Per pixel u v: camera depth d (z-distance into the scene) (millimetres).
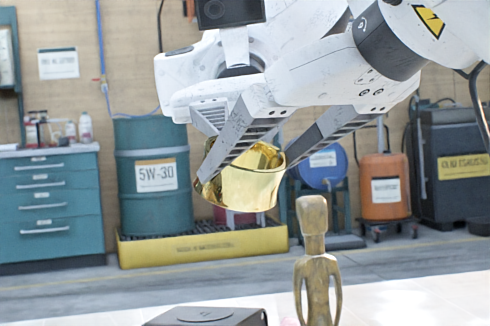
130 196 6919
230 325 1021
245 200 683
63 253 6826
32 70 7318
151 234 6890
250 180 676
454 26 454
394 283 1690
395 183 7070
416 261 6246
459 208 7310
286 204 7578
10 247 6756
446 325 1380
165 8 7481
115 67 7432
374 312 1489
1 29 7261
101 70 7413
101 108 7428
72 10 7351
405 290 1628
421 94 7902
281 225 6957
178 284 6057
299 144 711
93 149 6805
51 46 7335
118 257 7087
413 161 7484
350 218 7279
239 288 5799
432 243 6873
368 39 585
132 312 1611
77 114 7396
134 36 7447
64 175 6801
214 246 6811
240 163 735
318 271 1106
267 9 994
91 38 7388
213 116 828
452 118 7280
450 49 550
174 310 1112
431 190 7332
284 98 583
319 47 585
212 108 847
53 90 7354
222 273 6317
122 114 7029
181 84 958
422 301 1539
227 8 890
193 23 7527
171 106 879
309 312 1114
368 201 7141
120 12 7419
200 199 7605
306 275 1108
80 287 6191
